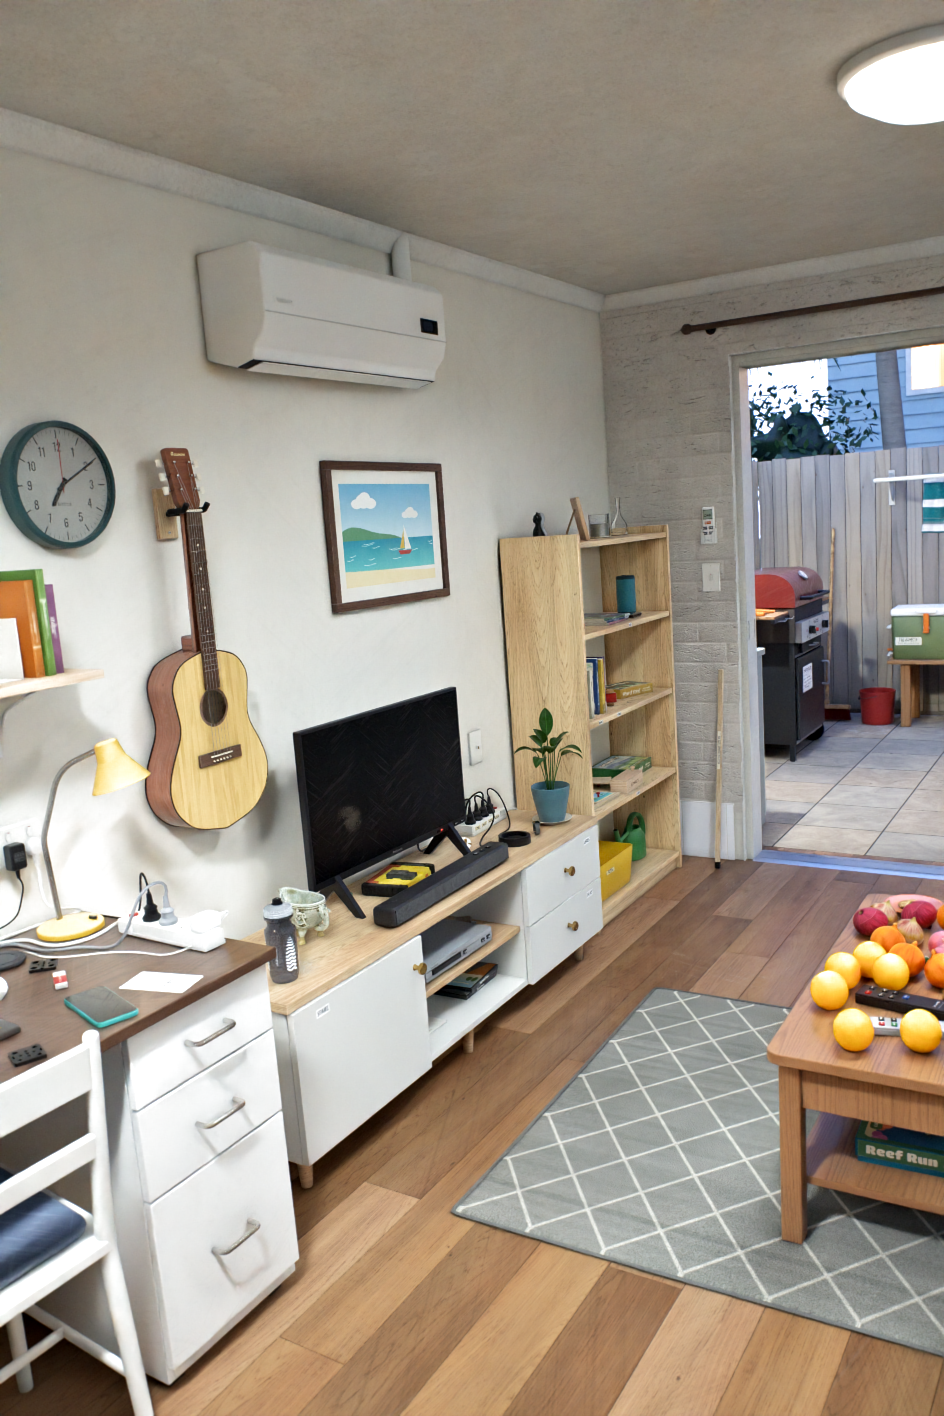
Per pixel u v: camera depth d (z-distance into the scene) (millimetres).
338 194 2913
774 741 6495
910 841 4834
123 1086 1871
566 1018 3382
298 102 2264
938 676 7406
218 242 2757
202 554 2602
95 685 2479
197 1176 1992
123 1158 1910
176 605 2677
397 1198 2532
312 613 3110
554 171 2849
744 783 4705
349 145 2544
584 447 4541
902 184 3184
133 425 2547
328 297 2810
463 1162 2657
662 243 3715
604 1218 2396
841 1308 2071
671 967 3701
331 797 2937
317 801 2890
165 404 2627
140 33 1898
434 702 3320
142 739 2599
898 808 5352
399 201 3017
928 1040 2112
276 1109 2171
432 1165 2654
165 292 2616
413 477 3489
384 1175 2626
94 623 2471
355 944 2759
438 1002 3285
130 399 2537
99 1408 1963
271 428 2944
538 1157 2645
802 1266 2196
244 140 2460
